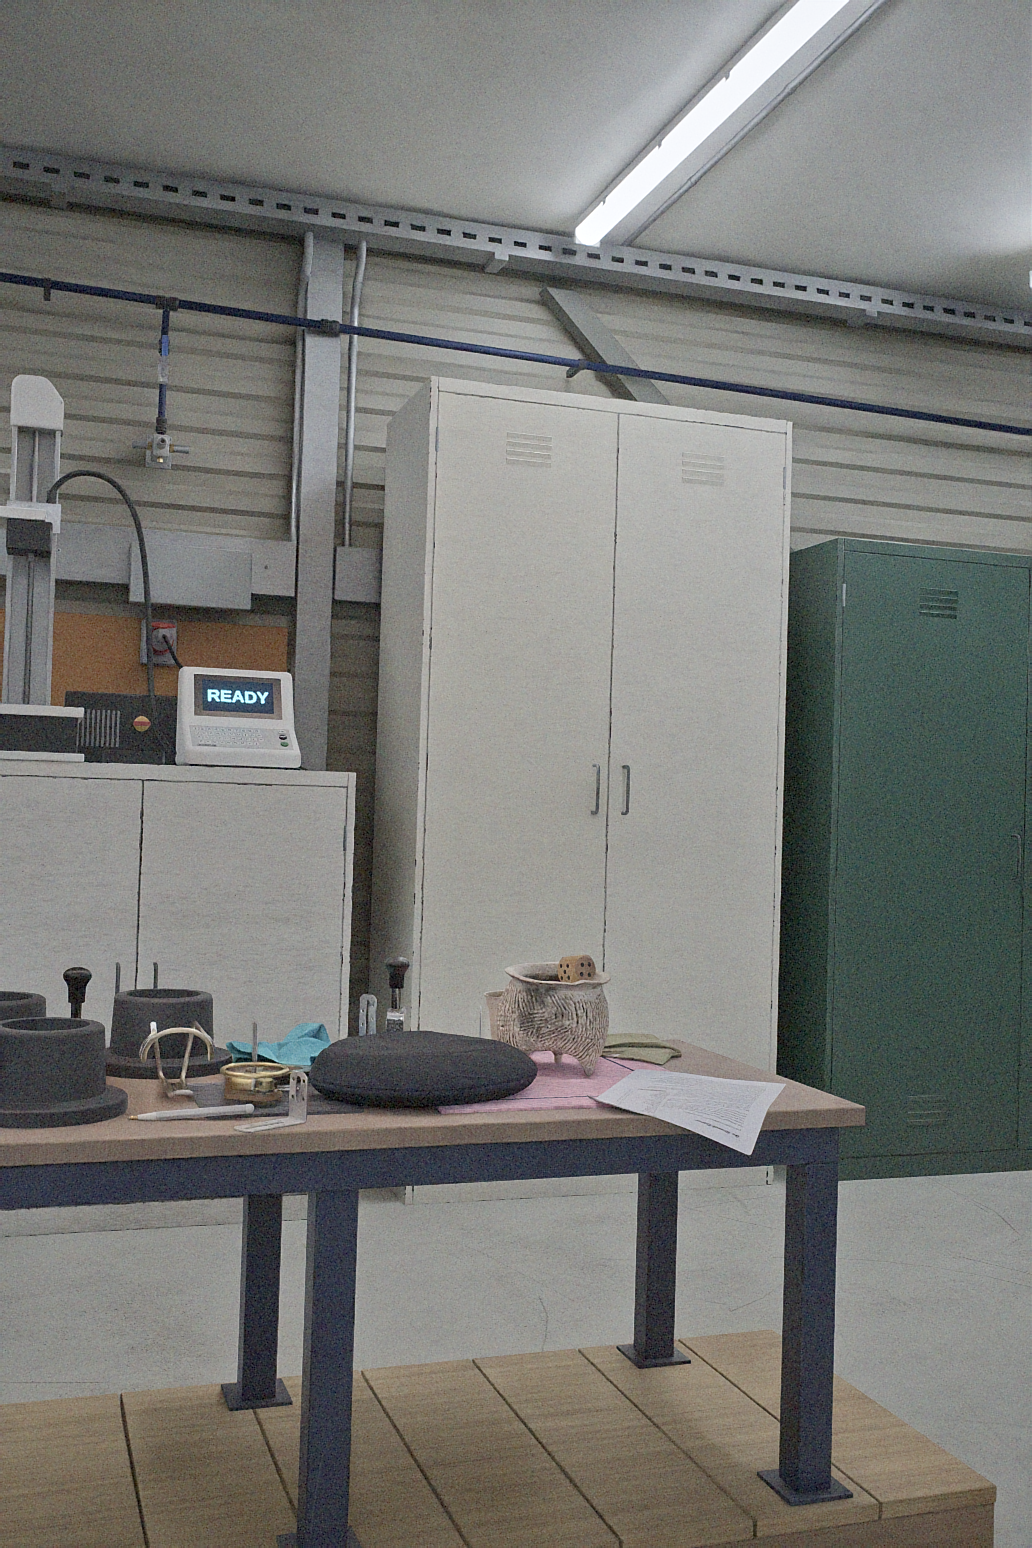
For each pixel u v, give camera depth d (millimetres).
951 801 4090
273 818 3427
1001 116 3489
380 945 3937
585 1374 2256
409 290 4301
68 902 3282
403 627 3818
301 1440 1696
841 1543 1845
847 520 4746
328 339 4132
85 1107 1644
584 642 3756
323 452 4123
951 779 4091
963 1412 2422
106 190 3842
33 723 3278
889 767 4030
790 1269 1901
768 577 3922
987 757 4129
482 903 3661
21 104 3576
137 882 3329
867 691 4012
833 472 4746
